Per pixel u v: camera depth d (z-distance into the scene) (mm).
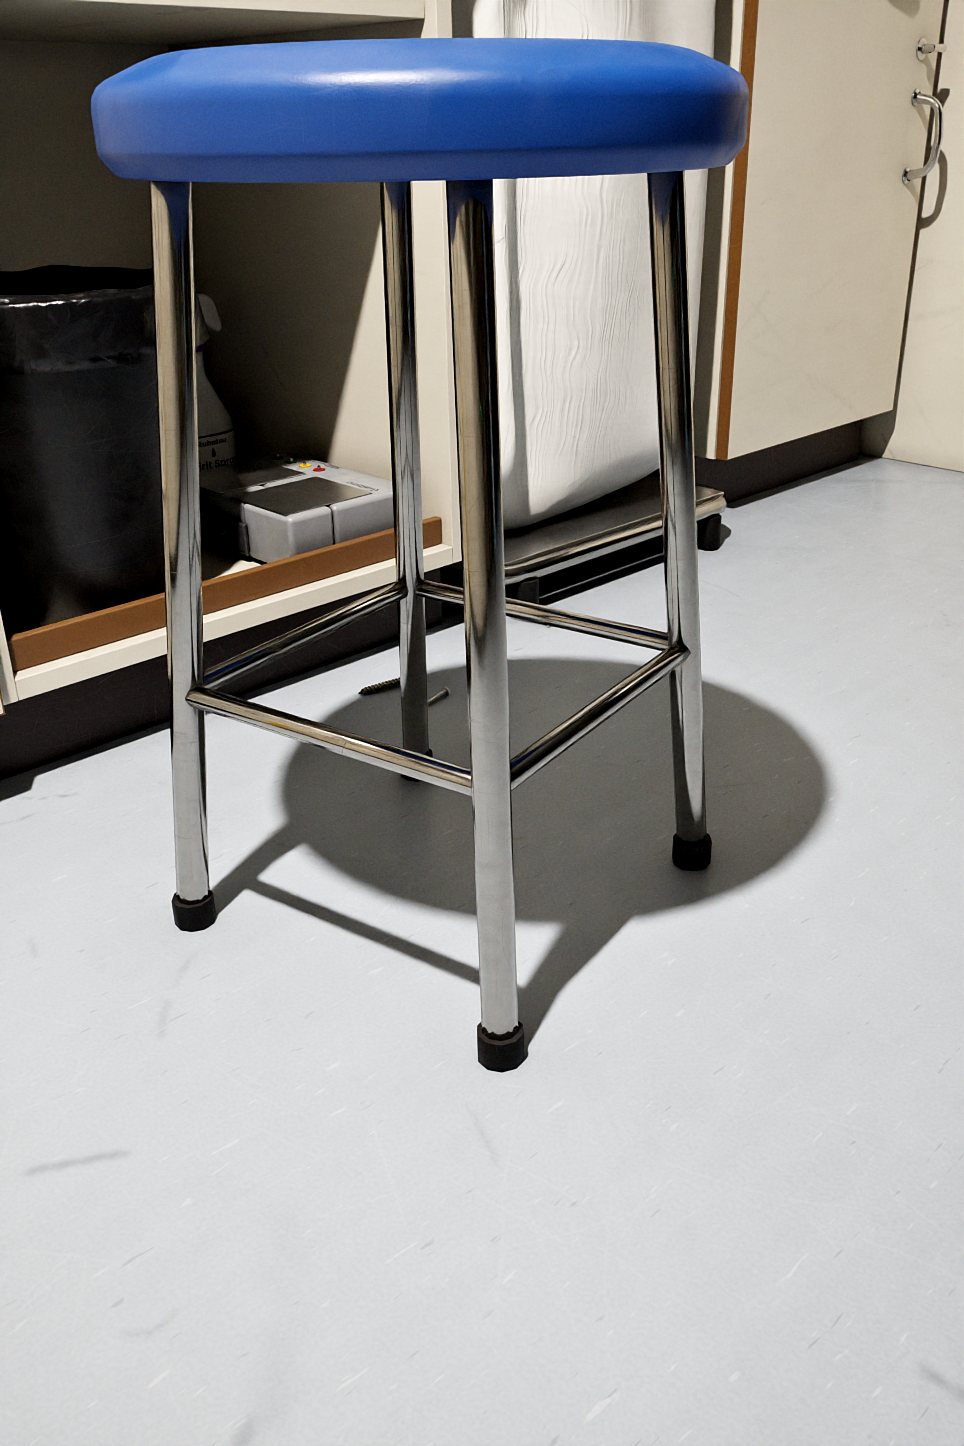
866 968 787
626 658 1245
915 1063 707
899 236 1738
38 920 850
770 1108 677
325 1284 579
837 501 1736
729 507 1719
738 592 1411
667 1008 755
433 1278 581
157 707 1118
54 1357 547
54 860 919
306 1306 569
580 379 1354
